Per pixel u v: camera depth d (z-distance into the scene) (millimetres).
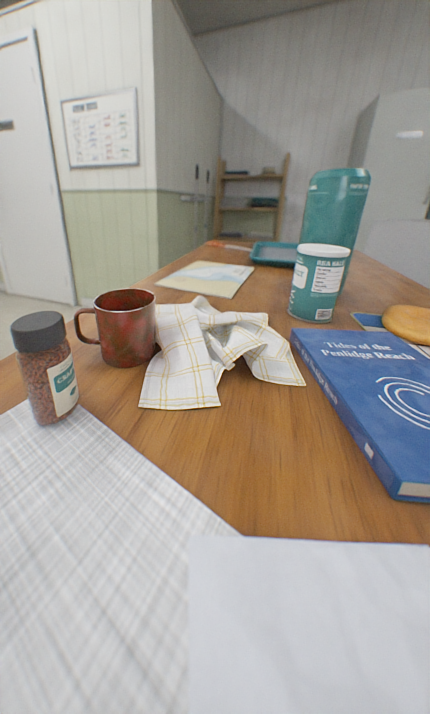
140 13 1336
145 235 1758
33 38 1568
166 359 318
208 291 574
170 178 1816
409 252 1497
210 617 122
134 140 1555
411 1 2162
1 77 1759
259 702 102
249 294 572
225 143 3057
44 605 126
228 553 144
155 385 278
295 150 2814
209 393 263
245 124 2915
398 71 2323
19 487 178
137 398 264
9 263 2386
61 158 1815
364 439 205
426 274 1456
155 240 1741
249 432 226
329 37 2422
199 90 2167
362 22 2309
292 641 116
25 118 1793
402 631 120
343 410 235
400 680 107
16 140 1886
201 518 162
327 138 2674
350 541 154
